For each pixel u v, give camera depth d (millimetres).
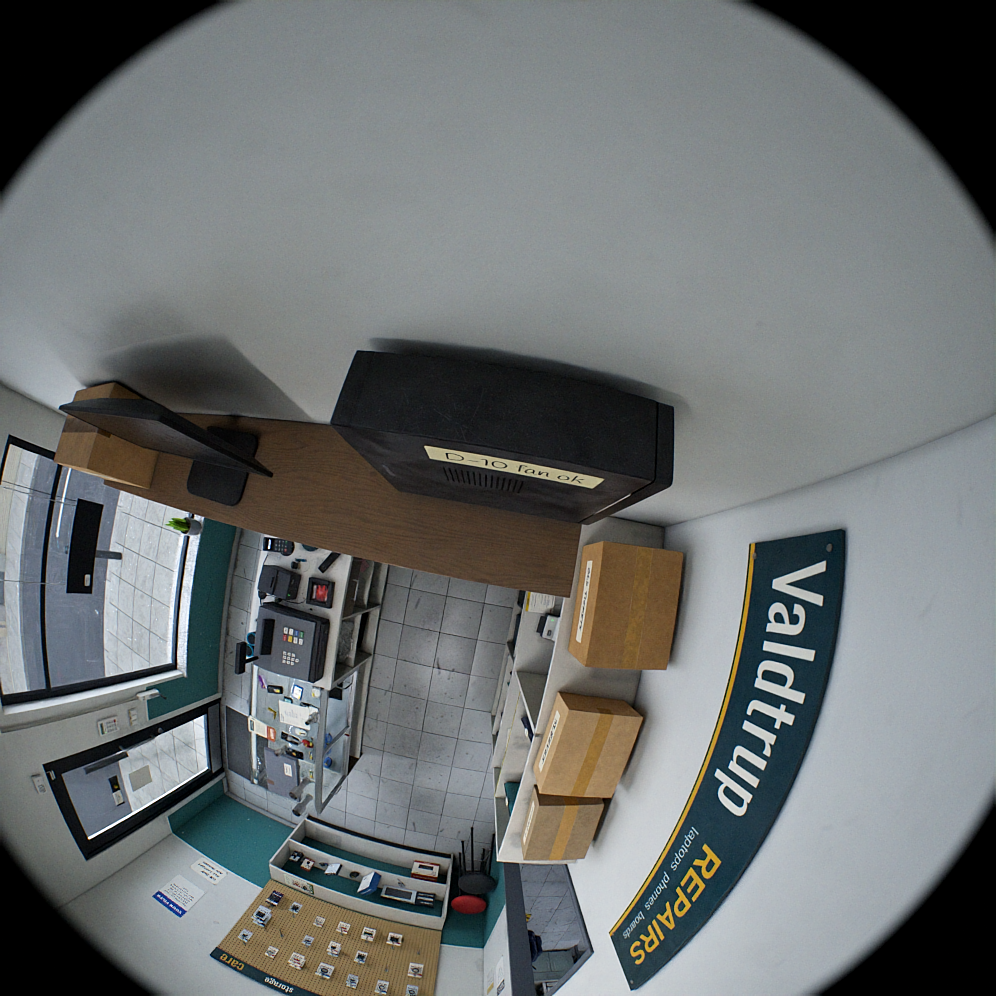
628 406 349
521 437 342
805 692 360
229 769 2362
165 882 726
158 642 2566
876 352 155
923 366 120
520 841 911
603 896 607
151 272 207
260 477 688
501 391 350
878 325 129
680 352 292
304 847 1842
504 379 353
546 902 2131
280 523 672
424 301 301
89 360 377
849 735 243
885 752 162
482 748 2484
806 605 419
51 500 850
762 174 86
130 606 2617
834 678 319
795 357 226
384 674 2583
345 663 2103
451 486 546
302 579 1764
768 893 187
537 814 821
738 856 302
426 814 2364
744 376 288
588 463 338
